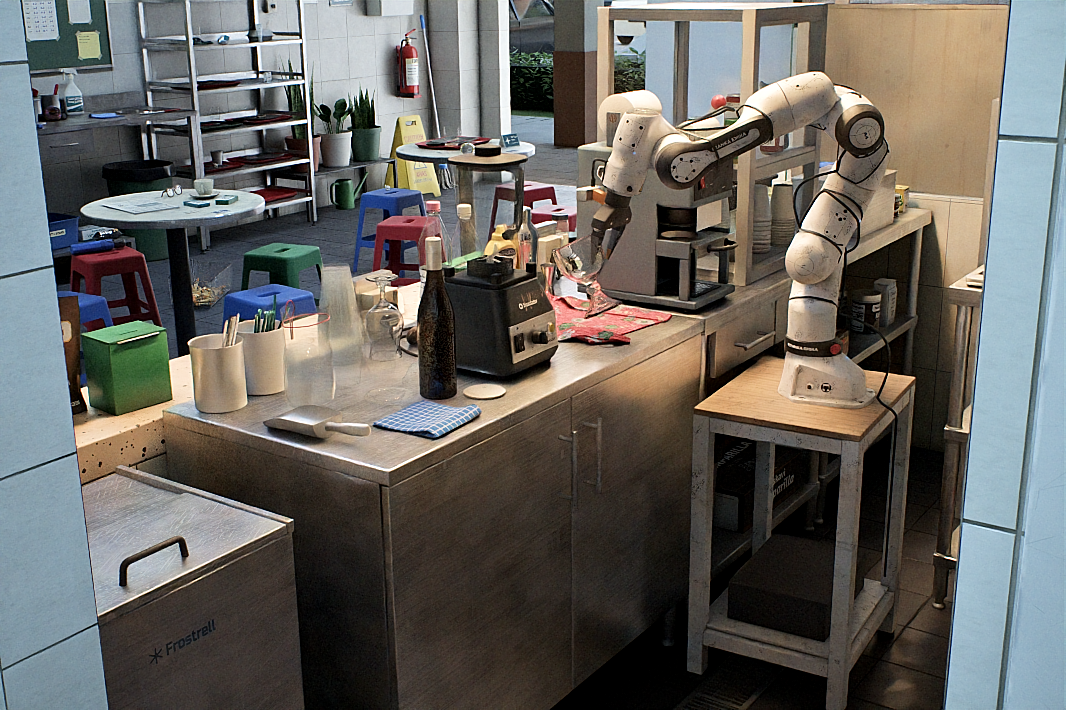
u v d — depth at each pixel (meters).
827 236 2.839
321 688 2.405
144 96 7.994
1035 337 0.626
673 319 3.053
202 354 2.413
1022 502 0.651
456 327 2.641
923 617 3.423
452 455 2.301
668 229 3.259
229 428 2.370
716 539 3.532
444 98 10.197
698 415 2.939
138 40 7.892
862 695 3.063
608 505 2.818
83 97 7.615
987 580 0.672
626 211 2.823
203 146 8.442
